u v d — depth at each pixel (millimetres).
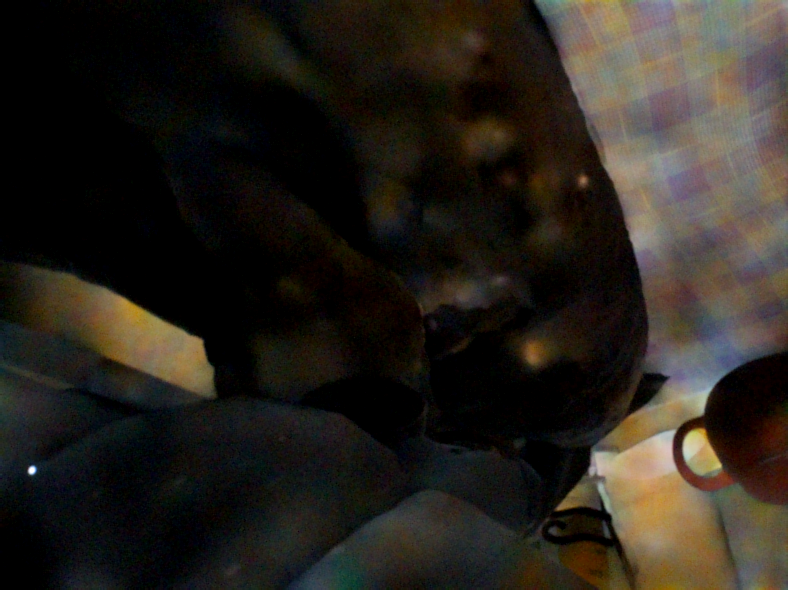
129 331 279
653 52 211
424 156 127
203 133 109
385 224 132
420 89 122
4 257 208
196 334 166
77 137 110
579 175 168
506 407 206
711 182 259
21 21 96
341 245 129
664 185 257
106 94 103
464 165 135
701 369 373
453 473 67
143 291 151
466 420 212
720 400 355
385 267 139
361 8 112
